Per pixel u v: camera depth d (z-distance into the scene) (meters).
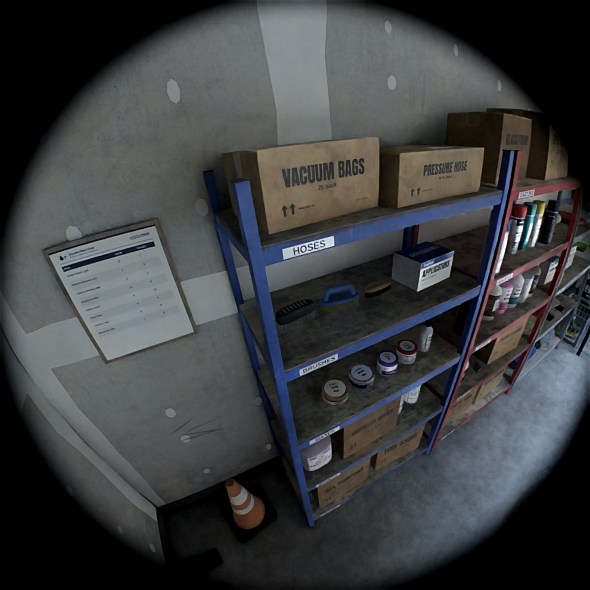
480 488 1.460
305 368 0.773
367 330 0.859
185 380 1.155
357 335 0.843
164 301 0.950
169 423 1.221
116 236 0.790
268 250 0.560
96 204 0.738
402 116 1.043
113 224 0.784
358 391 1.112
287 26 0.728
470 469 1.575
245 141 0.847
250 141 0.853
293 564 1.257
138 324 0.943
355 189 0.679
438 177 0.726
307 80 0.835
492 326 1.357
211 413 1.308
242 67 0.741
